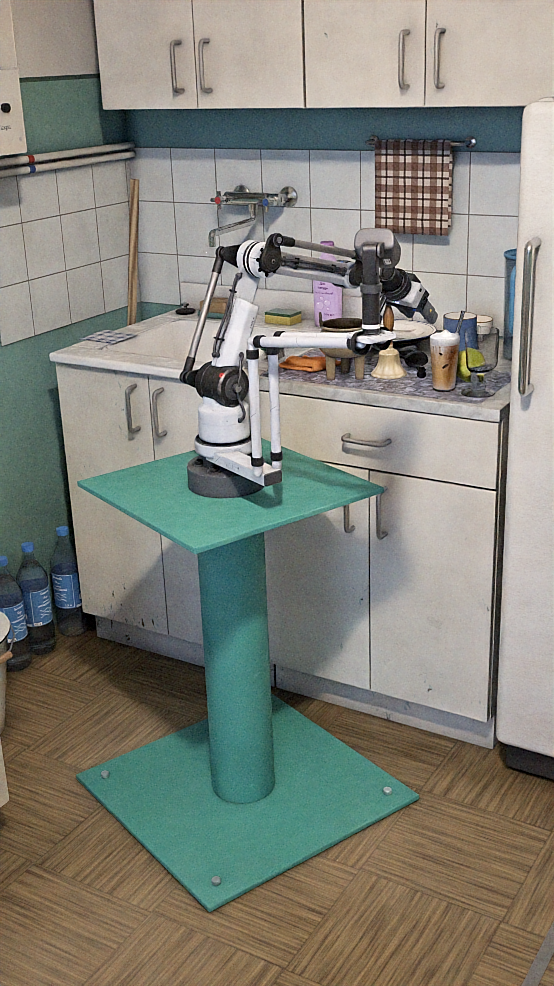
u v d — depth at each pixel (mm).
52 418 3151
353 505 2553
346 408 2477
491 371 2556
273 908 2176
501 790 2495
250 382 1994
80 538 3050
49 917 2175
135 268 3078
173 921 2153
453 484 2404
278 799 2471
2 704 2747
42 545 3201
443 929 2110
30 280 2983
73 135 3042
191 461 2260
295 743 2668
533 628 2360
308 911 2166
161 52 2740
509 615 2380
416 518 2478
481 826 2383
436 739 2686
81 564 3082
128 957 2071
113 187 3212
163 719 2808
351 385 2489
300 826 2383
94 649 3152
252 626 2315
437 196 2754
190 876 2250
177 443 2761
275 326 3044
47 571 3238
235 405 2172
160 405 2748
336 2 2471
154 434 2790
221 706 2382
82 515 3017
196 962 2054
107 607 3086
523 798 2466
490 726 2622
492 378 2502
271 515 2100
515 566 2334
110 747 2702
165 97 2776
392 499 2494
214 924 2142
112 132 3177
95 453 2915
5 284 2907
